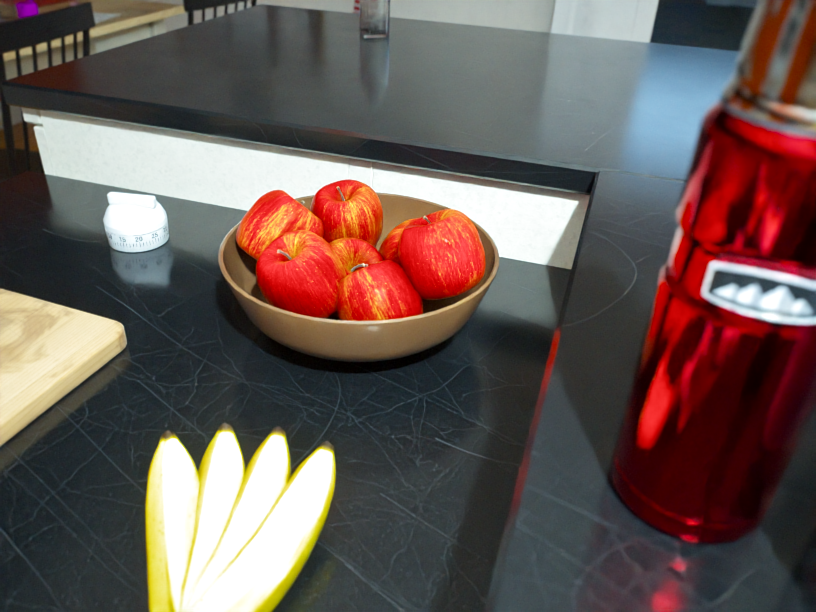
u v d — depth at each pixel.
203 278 0.756
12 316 0.645
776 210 0.231
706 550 0.314
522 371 0.636
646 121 0.869
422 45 1.197
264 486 0.448
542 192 0.774
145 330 0.668
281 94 0.910
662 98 0.964
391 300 0.580
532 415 0.584
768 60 0.225
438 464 0.532
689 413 0.283
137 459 0.525
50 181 0.964
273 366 0.628
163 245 0.817
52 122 0.942
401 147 0.778
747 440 0.278
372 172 0.829
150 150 0.914
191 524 0.428
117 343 0.628
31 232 0.832
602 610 0.286
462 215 0.597
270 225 0.629
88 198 0.921
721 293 0.256
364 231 0.685
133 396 0.586
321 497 0.444
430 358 0.647
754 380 0.263
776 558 0.312
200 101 0.869
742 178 0.235
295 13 1.408
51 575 0.438
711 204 0.249
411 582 0.443
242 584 0.392
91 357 0.601
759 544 0.318
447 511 0.493
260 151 0.862
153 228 0.795
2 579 0.434
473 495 0.507
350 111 0.858
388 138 0.781
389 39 1.228
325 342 0.561
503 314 0.717
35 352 0.600
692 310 0.267
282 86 0.942
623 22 3.161
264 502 0.442
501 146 0.769
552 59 1.143
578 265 0.540
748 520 0.306
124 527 0.471
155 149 0.911
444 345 0.666
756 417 0.272
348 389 0.604
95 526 0.471
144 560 0.449
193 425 0.559
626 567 0.305
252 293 0.669
